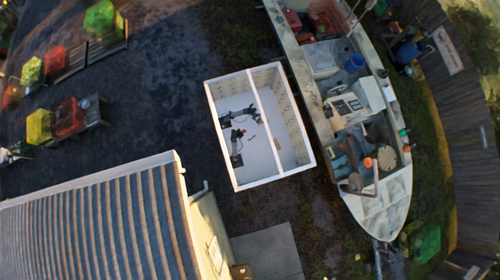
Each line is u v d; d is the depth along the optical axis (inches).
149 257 32.49
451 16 141.46
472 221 115.68
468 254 110.25
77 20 176.78
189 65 164.64
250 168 123.28
